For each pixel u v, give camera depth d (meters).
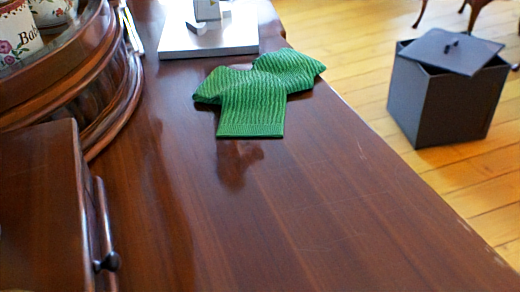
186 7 0.960
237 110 0.641
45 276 0.321
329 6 3.513
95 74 0.569
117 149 0.598
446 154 2.103
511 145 2.128
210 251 0.459
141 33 0.873
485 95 1.988
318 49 2.980
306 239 0.463
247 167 0.555
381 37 3.057
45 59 0.508
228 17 0.863
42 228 0.355
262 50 0.792
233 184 0.533
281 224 0.481
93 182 0.518
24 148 0.436
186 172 0.554
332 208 0.494
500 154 2.084
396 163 0.543
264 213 0.494
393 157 0.552
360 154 0.561
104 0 0.642
